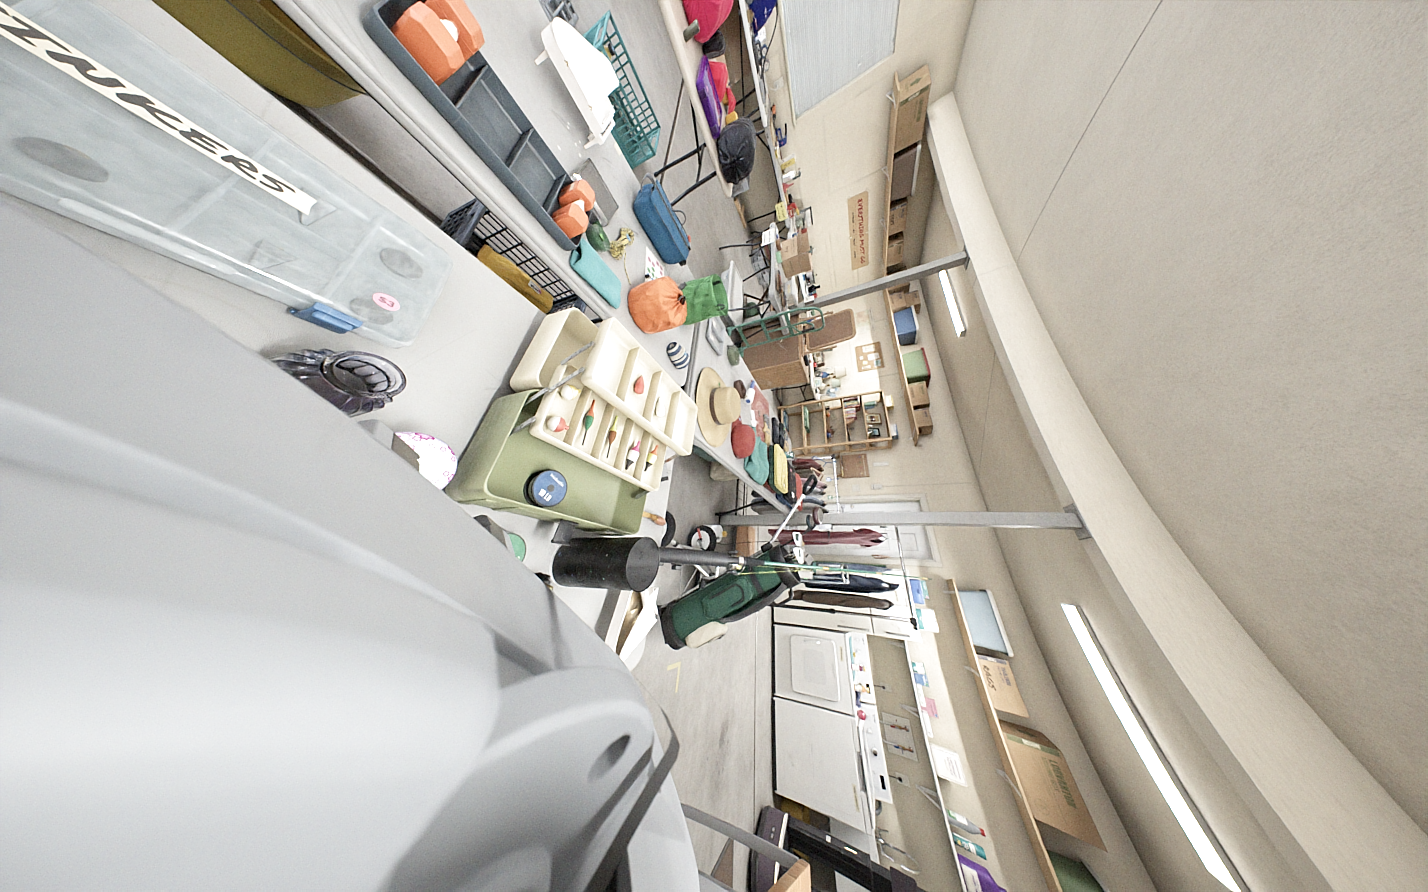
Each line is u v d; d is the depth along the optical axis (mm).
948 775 3343
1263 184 1454
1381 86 1272
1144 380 1863
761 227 5503
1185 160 1675
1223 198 1550
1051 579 3034
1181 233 1675
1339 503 1373
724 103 2193
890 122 4307
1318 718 1612
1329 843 1534
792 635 3823
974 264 3024
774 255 3370
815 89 4146
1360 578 1385
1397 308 1229
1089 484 2070
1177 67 1745
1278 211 1418
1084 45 2243
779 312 3313
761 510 3103
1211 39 1645
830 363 6147
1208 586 1792
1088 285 2143
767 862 2736
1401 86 1245
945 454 4665
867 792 3125
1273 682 1659
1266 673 1670
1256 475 1531
